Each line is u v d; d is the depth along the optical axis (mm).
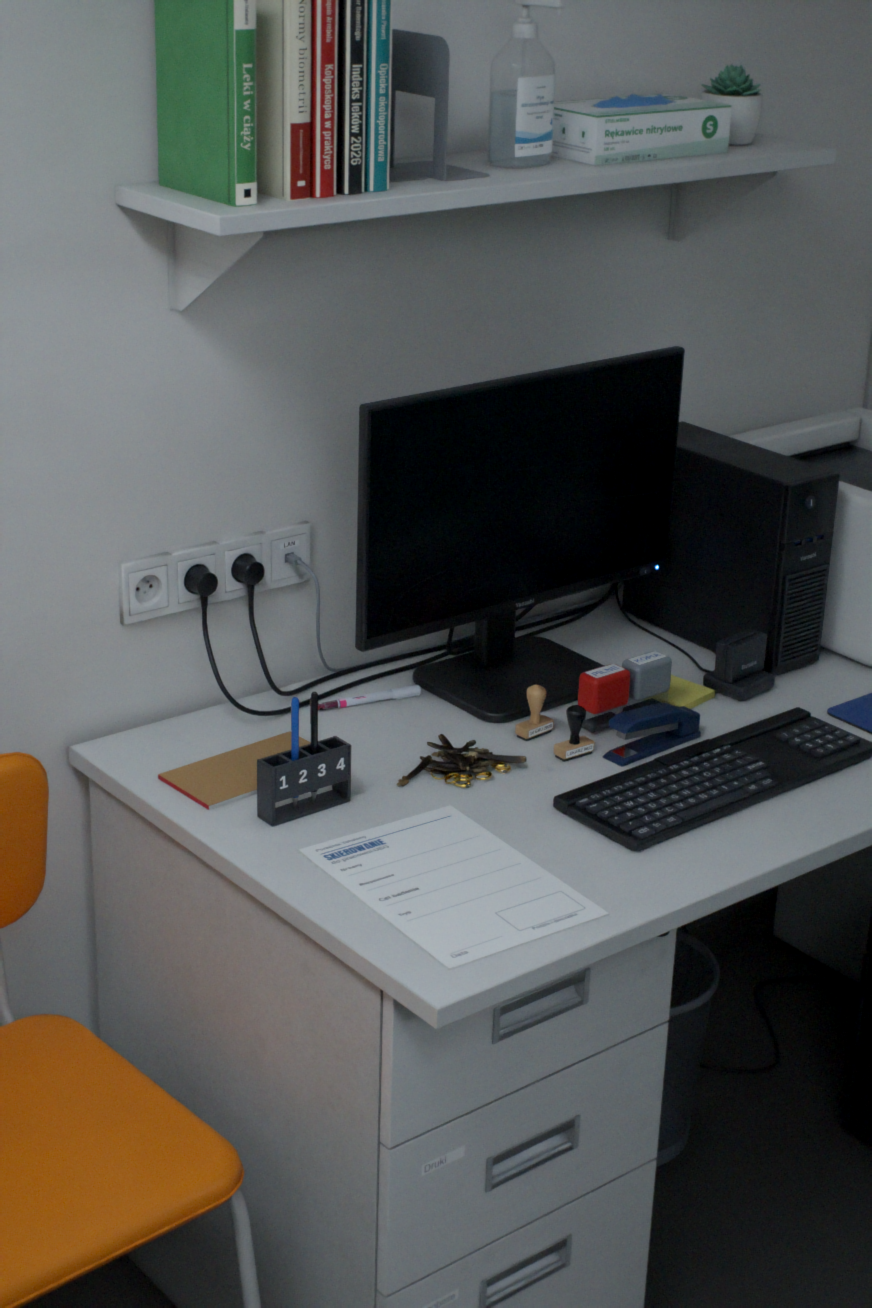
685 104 2630
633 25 2722
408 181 2384
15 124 2202
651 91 2782
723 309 3017
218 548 2550
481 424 2514
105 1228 2091
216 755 2470
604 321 2868
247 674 2662
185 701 2611
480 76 2586
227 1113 2401
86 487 2410
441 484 2504
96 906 2560
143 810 2375
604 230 2811
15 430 2325
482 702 2622
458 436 2496
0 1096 2290
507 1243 2312
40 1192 2135
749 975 3442
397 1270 2201
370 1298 2228
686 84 2820
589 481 2670
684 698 2663
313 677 2737
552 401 2579
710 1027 3290
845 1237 2811
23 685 2445
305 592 2679
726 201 2803
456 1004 1989
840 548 2783
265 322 2498
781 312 3102
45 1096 2293
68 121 2241
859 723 2621
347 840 2285
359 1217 2207
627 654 2823
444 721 2597
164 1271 2645
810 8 2927
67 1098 2291
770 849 2300
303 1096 2245
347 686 2680
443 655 2769
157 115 2280
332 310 2557
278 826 2316
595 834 2321
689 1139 3009
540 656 2771
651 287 2906
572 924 2127
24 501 2363
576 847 2291
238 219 2163
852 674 2781
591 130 2522
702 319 2995
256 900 2230
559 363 2839
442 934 2101
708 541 2791
